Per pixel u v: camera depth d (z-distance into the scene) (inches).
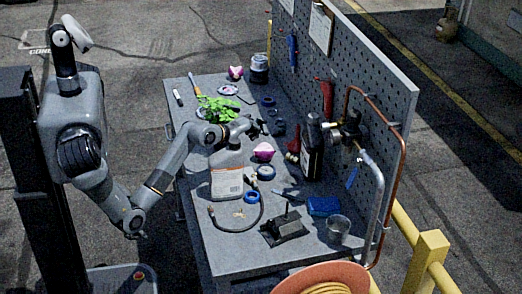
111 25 192.18
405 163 131.54
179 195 107.47
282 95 90.26
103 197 56.36
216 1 216.10
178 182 103.72
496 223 115.15
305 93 80.40
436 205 119.25
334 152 72.07
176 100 87.34
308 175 70.87
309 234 63.69
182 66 167.99
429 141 140.02
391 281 100.63
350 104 64.64
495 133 145.06
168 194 118.04
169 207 114.61
